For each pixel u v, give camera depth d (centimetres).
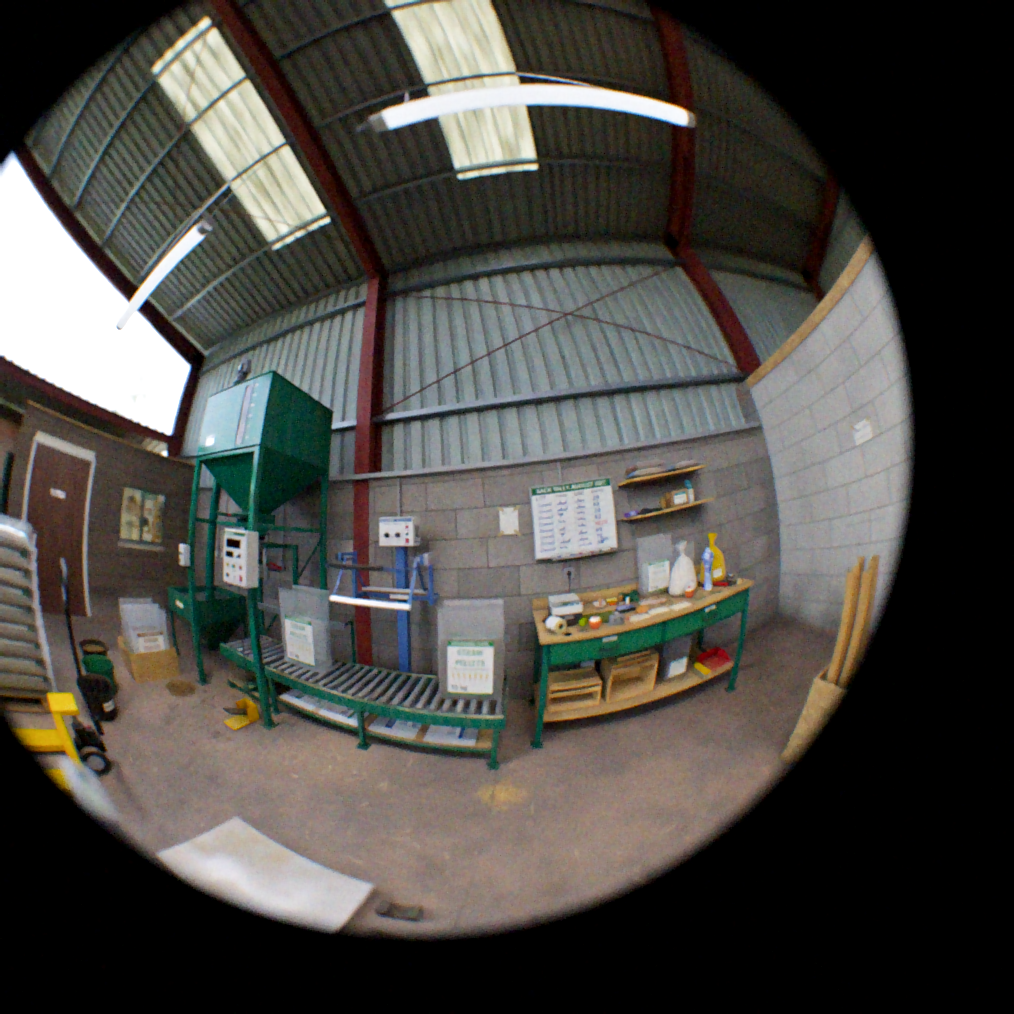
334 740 115.5
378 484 261.1
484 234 336.9
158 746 46.8
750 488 137.9
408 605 142.5
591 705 107.7
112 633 139.9
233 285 399.9
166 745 51.8
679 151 117.5
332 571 249.3
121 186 148.6
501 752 100.3
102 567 184.0
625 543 178.0
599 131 157.2
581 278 291.4
